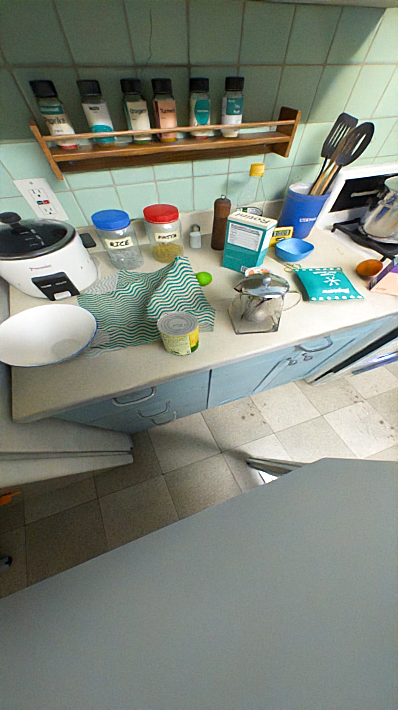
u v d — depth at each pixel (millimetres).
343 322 568
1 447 393
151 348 515
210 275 615
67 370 479
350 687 89
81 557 933
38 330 491
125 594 227
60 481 647
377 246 826
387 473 278
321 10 452
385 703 81
